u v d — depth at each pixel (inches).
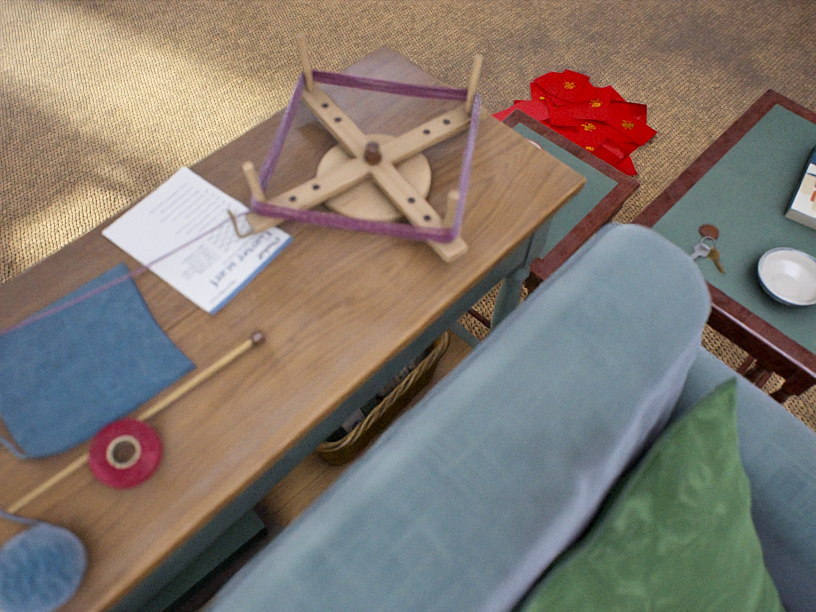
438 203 35.06
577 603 26.47
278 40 88.34
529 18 91.53
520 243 34.64
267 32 89.20
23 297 31.63
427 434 24.57
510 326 27.69
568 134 78.78
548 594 25.80
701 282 29.23
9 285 31.98
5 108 80.84
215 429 28.26
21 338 30.30
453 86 83.96
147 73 84.54
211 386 29.32
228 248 33.30
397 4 92.83
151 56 86.30
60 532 23.95
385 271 32.71
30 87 82.88
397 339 30.69
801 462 33.41
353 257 33.13
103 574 25.15
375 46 87.94
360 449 50.58
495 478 23.90
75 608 24.52
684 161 77.57
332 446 44.40
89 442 27.89
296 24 90.19
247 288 32.08
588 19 91.58
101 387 29.06
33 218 71.87
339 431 48.91
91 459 26.54
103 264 32.70
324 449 44.42
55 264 32.67
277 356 30.15
